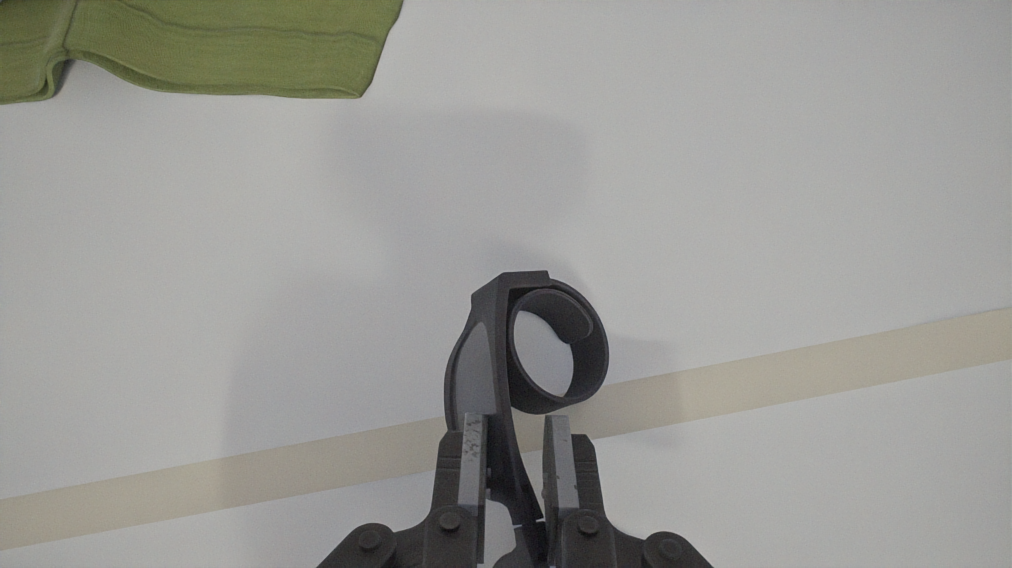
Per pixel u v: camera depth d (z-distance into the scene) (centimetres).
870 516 22.2
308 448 23.8
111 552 23.3
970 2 27.0
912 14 27.0
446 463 18.8
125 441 24.3
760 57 26.9
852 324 23.9
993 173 25.0
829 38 26.9
